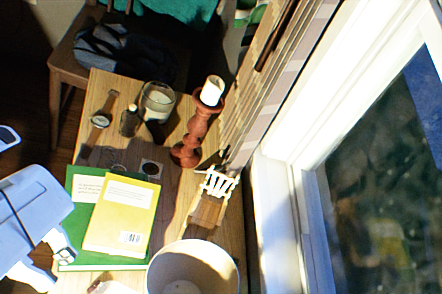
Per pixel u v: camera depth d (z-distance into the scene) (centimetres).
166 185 96.0
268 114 82.1
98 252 76.9
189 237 92.7
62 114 164.4
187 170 101.5
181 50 158.5
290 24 70.9
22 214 43.3
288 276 85.1
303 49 69.7
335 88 82.9
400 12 68.5
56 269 74.5
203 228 95.9
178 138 104.8
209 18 151.4
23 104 157.4
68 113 166.1
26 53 166.2
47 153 153.2
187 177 100.4
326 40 76.3
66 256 48.8
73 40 132.5
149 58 140.2
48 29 159.1
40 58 169.3
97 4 146.0
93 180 83.3
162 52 144.8
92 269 77.4
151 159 97.3
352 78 79.3
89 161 88.3
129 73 131.6
